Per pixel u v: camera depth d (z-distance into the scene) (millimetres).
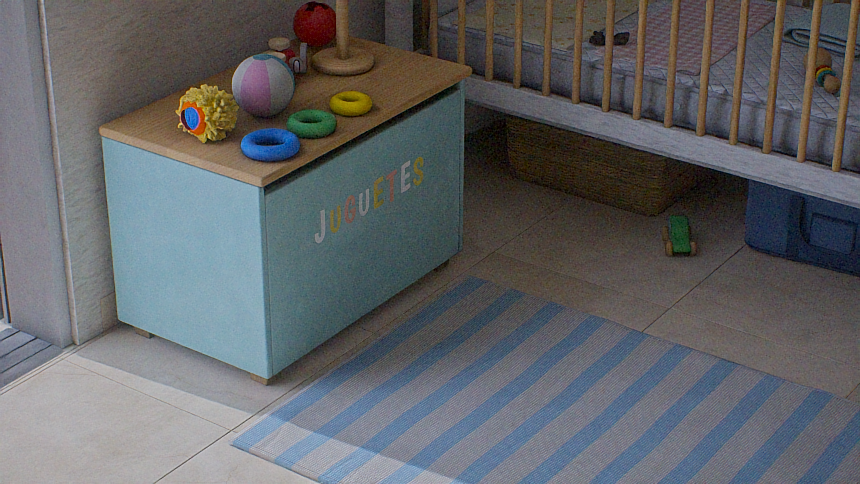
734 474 2775
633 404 2961
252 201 2835
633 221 3603
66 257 3068
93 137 3029
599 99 3376
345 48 3218
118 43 3018
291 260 2944
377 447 2841
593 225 3586
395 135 3107
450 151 3278
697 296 3315
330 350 3131
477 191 3731
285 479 2770
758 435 2875
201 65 3217
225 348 3015
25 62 2884
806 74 3048
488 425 2901
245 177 2815
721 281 3369
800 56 3383
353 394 2986
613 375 3045
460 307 3257
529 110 3430
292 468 2786
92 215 3080
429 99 3304
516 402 2965
